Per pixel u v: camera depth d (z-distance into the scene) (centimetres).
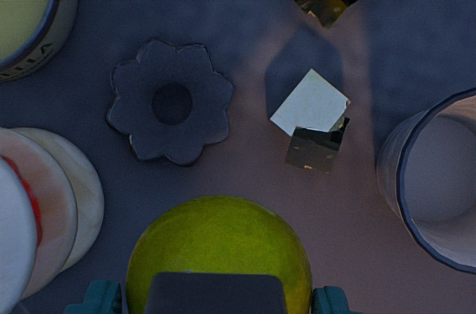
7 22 37.8
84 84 43.3
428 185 44.1
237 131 43.9
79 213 42.9
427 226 42.7
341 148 44.2
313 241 44.7
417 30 43.7
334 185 44.4
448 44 43.8
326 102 40.7
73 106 43.4
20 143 35.0
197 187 44.1
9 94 43.2
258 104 43.8
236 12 43.2
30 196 35.2
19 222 27.9
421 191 44.1
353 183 44.4
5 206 27.8
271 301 18.4
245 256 26.9
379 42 43.6
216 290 19.0
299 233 44.6
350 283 45.0
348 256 44.9
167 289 18.9
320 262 44.8
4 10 37.8
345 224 44.7
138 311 28.1
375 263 45.0
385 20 43.5
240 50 43.4
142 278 27.7
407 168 44.0
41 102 43.3
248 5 43.2
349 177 44.4
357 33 43.5
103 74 43.3
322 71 43.7
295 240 28.5
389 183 37.8
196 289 19.0
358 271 45.0
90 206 42.9
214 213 27.8
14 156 35.0
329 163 41.2
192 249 27.0
